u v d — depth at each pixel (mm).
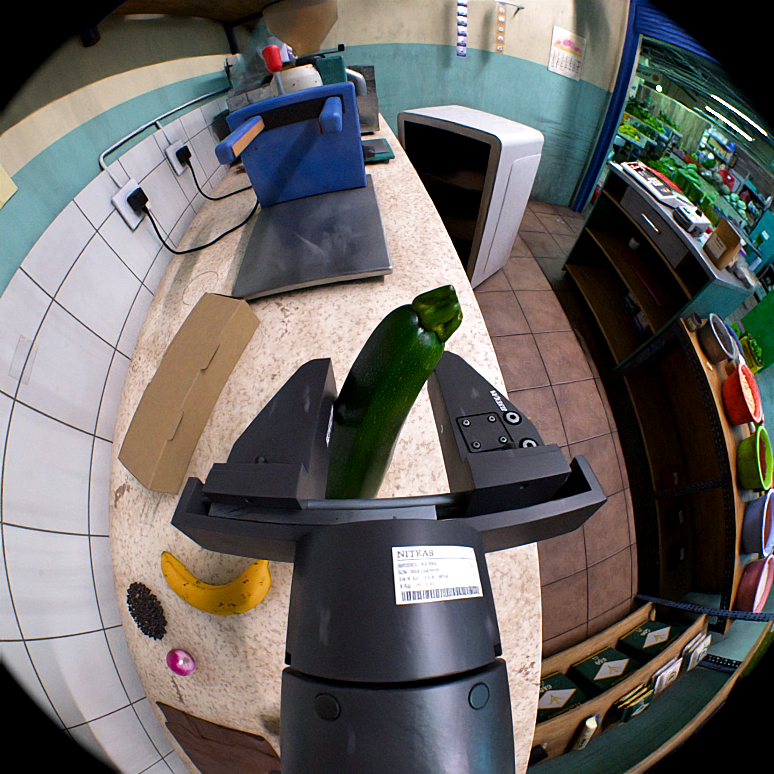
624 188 786
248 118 261
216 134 533
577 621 716
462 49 684
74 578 139
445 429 111
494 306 1374
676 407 893
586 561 835
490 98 1040
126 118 195
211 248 444
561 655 569
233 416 297
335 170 390
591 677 396
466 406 108
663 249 623
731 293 446
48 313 173
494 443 92
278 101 248
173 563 209
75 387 229
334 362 315
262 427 105
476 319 326
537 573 207
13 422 114
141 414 250
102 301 280
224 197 541
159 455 229
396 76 940
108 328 298
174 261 449
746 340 998
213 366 286
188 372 266
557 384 1178
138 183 302
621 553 809
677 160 1563
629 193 682
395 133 1340
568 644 670
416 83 987
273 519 74
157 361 343
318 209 411
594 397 1130
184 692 140
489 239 1072
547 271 1471
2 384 99
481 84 949
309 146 337
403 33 643
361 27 595
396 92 1050
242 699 151
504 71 821
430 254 378
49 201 123
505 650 174
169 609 199
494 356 305
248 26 378
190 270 424
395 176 494
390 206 439
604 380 1160
